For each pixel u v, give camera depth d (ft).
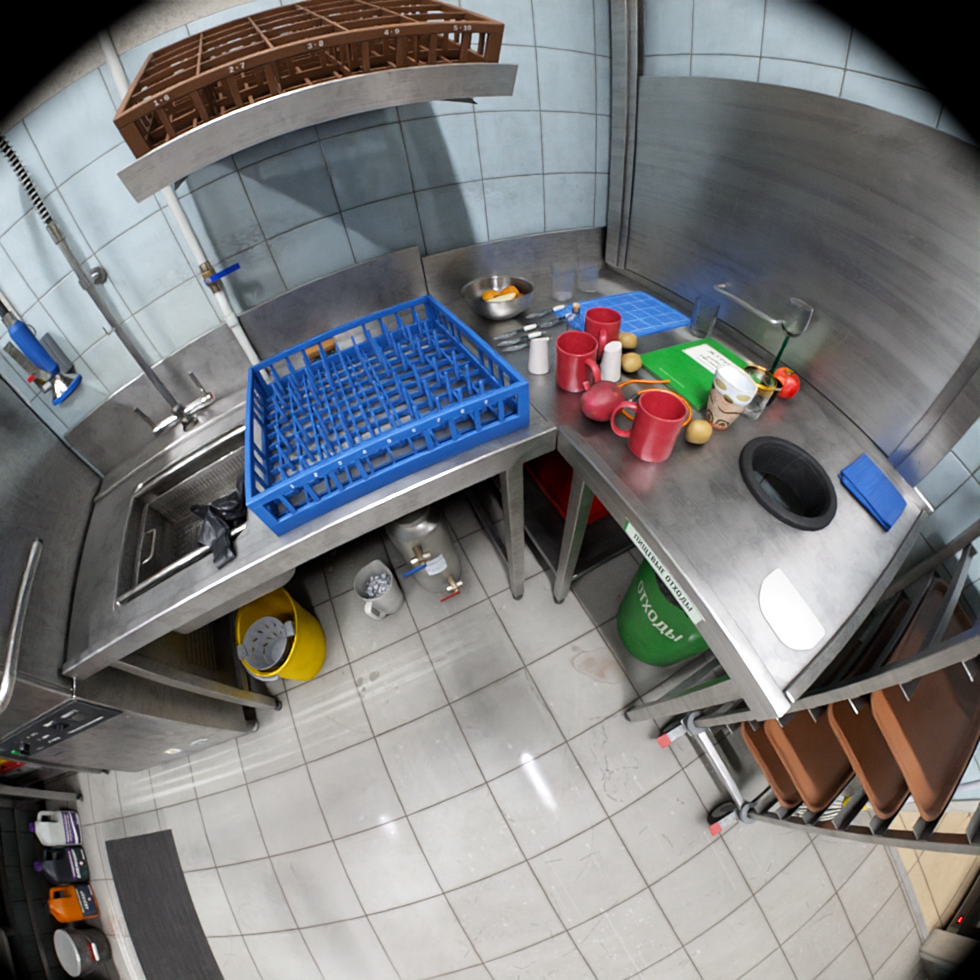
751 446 1.884
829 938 1.642
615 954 2.277
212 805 3.379
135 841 2.952
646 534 1.704
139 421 2.539
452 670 4.170
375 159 1.922
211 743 3.337
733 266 2.151
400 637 4.437
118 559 2.026
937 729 0.966
